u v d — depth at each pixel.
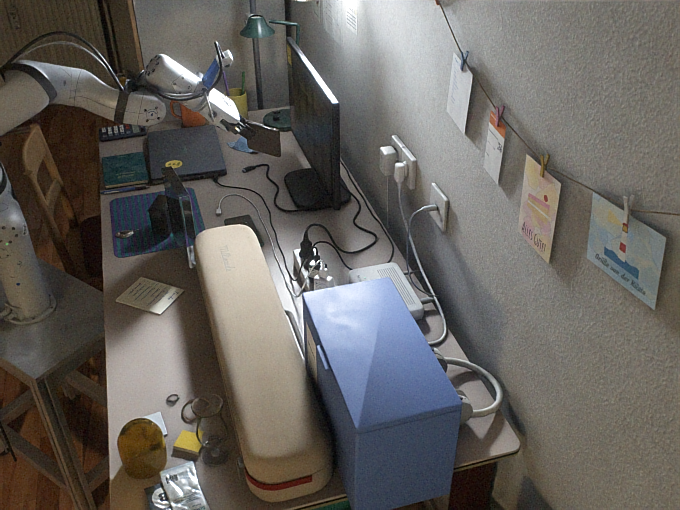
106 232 1.854
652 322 0.915
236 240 1.638
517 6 1.103
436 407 1.062
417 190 1.677
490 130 1.241
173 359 1.464
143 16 2.548
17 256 1.701
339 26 2.074
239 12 2.638
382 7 1.695
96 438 2.230
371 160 1.996
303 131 1.982
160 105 1.609
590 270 1.032
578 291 1.073
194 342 1.506
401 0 1.569
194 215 1.918
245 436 1.176
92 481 1.935
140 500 1.188
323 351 1.171
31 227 3.226
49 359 1.693
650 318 0.918
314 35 2.386
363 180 2.110
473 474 1.391
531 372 1.269
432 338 1.513
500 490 1.499
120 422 1.327
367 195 2.096
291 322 1.507
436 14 1.402
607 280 0.996
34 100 1.467
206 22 2.624
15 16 3.877
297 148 2.242
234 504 1.181
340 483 1.214
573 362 1.123
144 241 1.817
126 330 1.539
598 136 0.959
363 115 1.997
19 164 3.723
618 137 0.918
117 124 4.118
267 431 1.176
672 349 0.886
